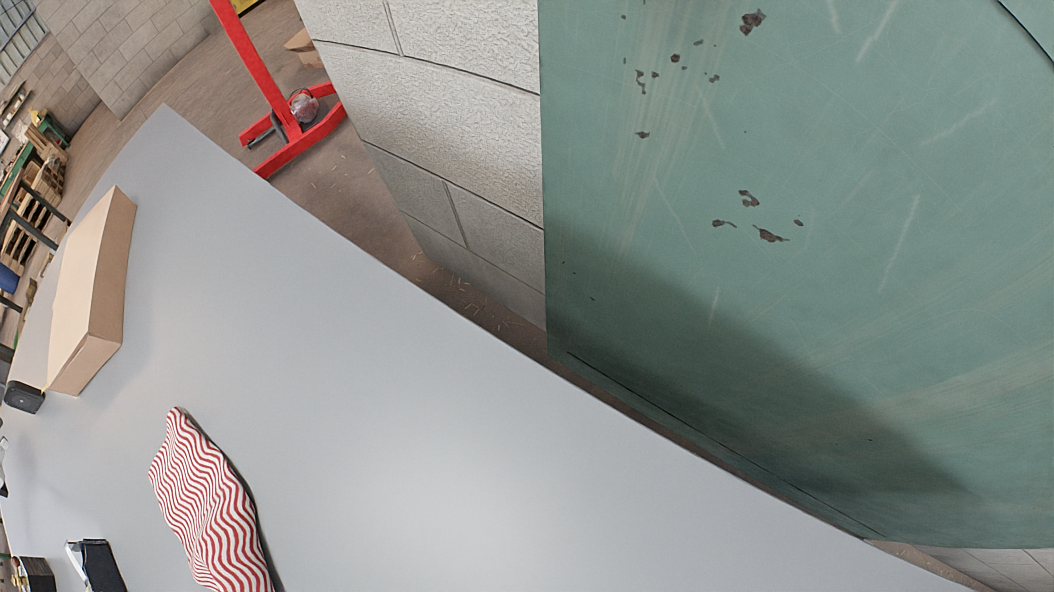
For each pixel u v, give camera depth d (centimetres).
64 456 20.7
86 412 24.1
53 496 17.2
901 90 10.4
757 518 22.8
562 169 32.8
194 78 197.0
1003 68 5.1
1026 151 6.2
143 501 21.2
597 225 37.1
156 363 27.6
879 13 8.5
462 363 28.1
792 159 18.3
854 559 20.1
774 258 25.7
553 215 40.4
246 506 21.8
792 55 13.3
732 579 21.0
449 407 26.8
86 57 115.1
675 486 24.2
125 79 178.8
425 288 109.0
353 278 31.1
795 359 33.9
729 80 16.9
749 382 44.3
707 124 20.3
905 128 11.6
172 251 33.6
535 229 58.1
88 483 20.2
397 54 38.5
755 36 13.8
